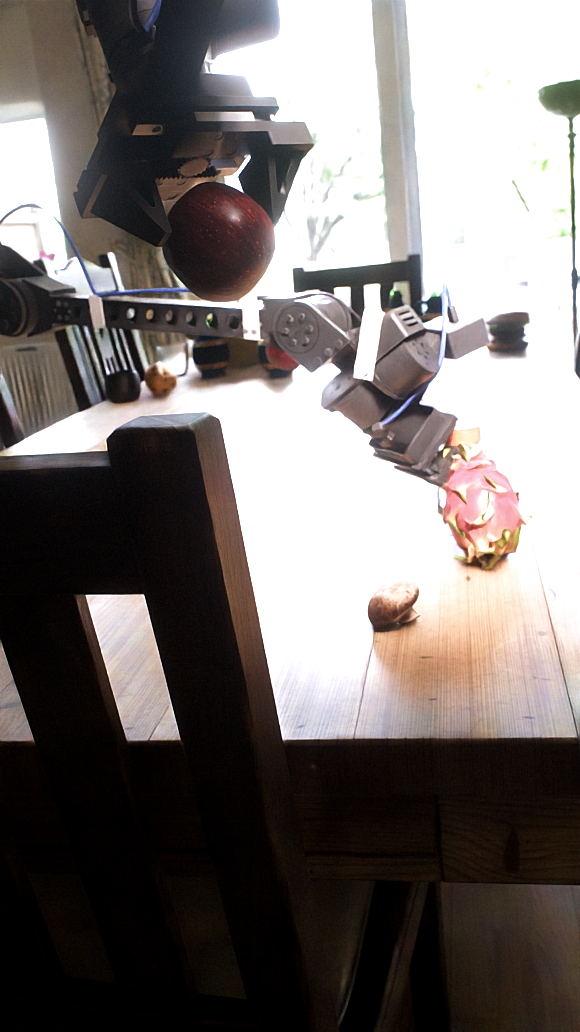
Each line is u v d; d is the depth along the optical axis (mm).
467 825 640
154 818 682
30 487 420
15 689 702
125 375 2067
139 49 527
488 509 836
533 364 1984
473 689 625
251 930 514
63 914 834
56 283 1099
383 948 795
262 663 462
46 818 699
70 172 4169
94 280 2306
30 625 466
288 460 1350
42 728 498
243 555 438
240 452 1439
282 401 1867
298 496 1152
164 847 689
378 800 645
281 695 647
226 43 559
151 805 679
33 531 431
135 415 1896
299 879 518
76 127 4104
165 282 4131
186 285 541
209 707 445
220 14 543
